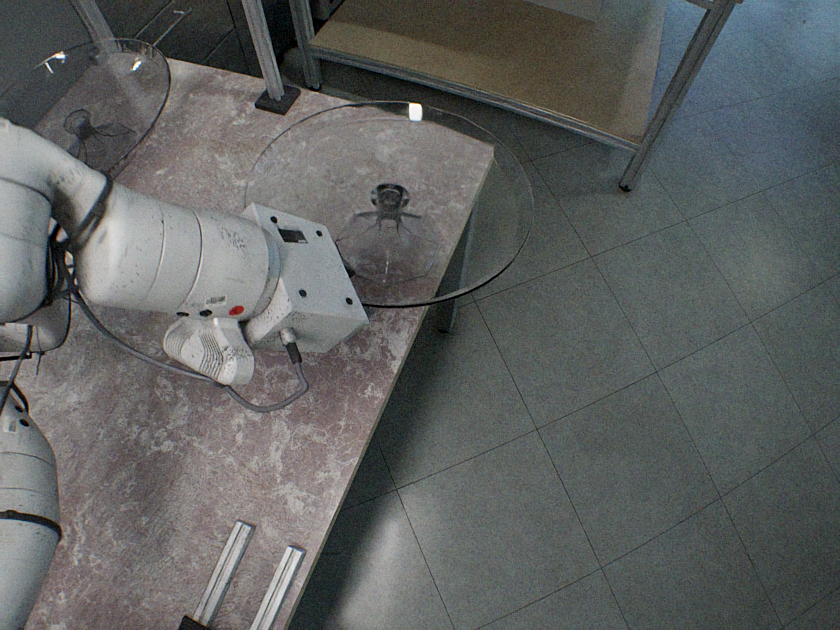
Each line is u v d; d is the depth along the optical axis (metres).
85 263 0.264
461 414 1.370
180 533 0.575
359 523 1.255
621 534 1.242
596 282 1.531
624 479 1.299
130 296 0.275
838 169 1.761
